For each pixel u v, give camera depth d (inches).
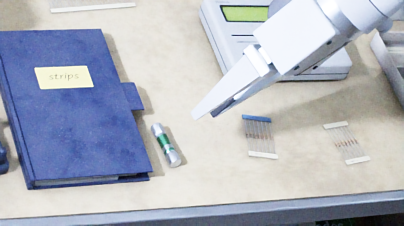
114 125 44.98
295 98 50.50
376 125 51.02
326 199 46.84
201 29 51.66
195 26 51.67
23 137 43.06
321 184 47.34
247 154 47.16
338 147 49.13
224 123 47.98
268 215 45.66
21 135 43.06
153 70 48.81
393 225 76.71
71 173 42.58
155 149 45.70
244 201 45.31
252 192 45.78
